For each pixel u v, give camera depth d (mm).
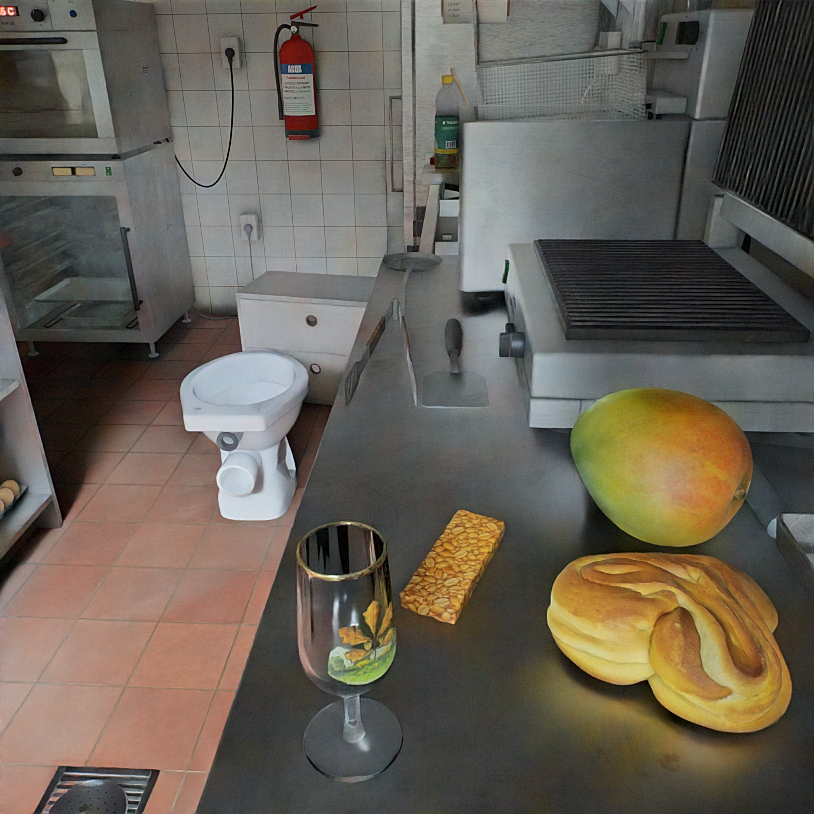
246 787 413
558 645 493
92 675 1642
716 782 412
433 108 2627
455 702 464
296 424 2700
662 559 517
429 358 961
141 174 3033
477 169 1058
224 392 2255
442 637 514
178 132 3401
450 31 2516
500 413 819
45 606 1844
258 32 3198
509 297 1047
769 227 866
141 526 2144
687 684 433
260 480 2124
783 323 733
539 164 1050
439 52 2546
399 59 3213
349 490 683
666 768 421
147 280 3109
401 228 3536
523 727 447
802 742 435
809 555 584
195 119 3372
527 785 412
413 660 496
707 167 1039
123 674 1643
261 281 2844
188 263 3587
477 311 1124
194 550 2041
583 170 1051
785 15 821
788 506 635
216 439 1924
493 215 1086
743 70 924
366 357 926
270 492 2137
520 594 553
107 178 2889
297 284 2804
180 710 1554
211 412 1907
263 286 2786
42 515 2122
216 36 3215
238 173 3467
